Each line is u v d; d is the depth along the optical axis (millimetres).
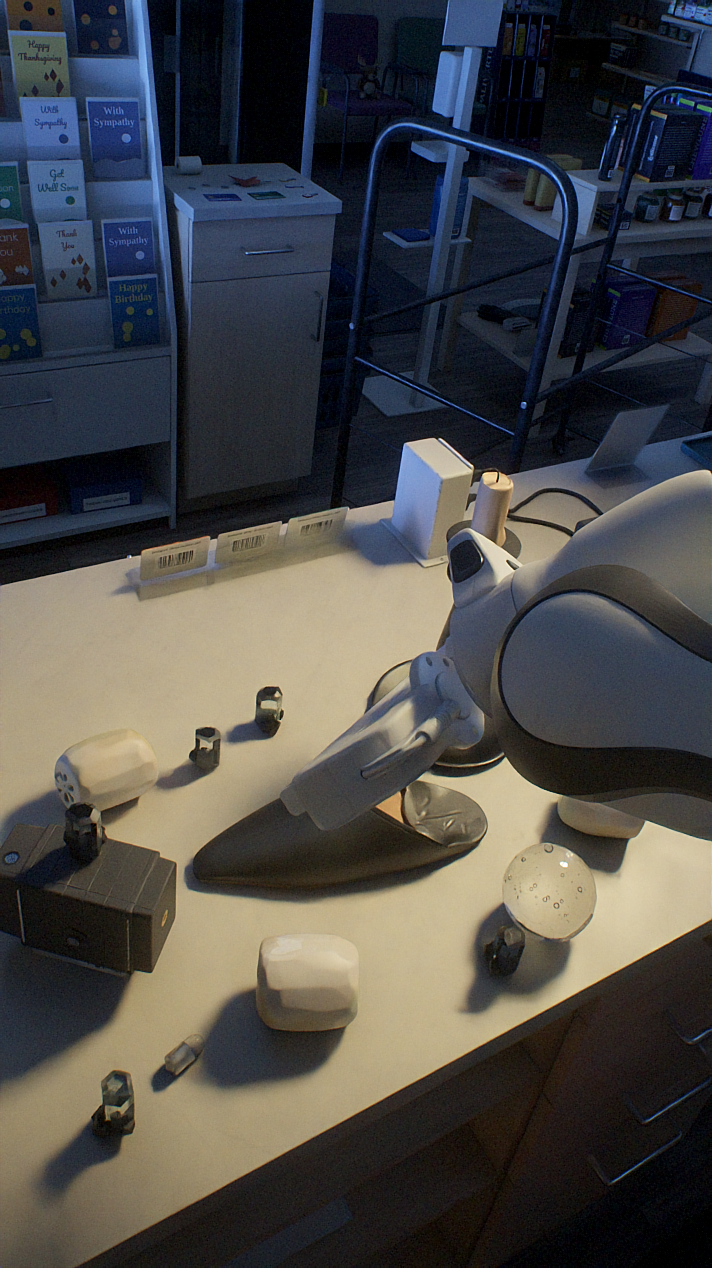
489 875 889
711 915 880
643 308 3684
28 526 2660
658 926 864
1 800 898
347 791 518
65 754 871
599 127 8275
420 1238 1333
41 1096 693
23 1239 622
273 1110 702
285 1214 890
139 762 880
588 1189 1351
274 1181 911
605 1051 1026
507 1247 1296
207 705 1026
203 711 1018
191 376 2587
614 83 10609
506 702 407
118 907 705
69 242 2330
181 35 3103
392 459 3320
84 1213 637
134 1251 644
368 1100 715
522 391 3881
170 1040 735
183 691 1039
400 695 600
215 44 3095
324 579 1228
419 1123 968
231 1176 664
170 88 3199
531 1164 1126
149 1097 700
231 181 2542
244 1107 702
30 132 2237
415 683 574
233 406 2706
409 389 3756
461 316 3833
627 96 8056
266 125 2687
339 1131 709
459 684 601
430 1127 966
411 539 1304
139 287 2435
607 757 376
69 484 2696
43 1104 689
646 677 372
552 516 1411
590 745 379
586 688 381
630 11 10635
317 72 3244
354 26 6106
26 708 994
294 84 2664
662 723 365
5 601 1127
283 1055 735
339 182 6089
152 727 992
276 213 2432
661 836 948
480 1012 780
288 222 2484
